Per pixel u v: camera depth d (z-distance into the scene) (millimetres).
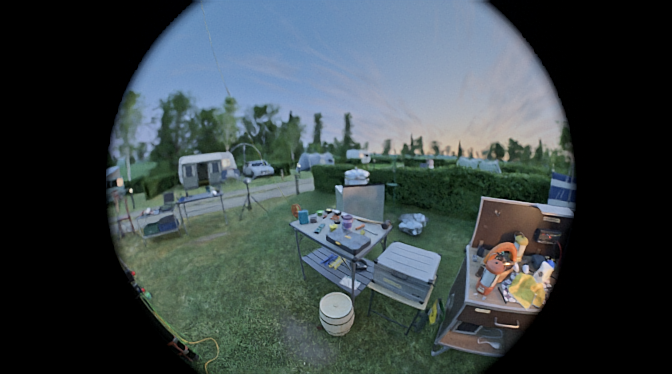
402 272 706
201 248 1624
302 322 867
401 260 809
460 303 420
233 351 456
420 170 2923
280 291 1192
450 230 2174
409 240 2081
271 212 3474
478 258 551
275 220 2997
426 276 635
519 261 379
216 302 849
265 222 2848
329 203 4186
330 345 678
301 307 1031
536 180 1168
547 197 1001
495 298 282
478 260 537
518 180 1473
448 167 2573
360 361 539
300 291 1214
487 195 1998
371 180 3874
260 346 576
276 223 2845
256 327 736
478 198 2140
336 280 1073
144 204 3217
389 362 496
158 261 967
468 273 479
